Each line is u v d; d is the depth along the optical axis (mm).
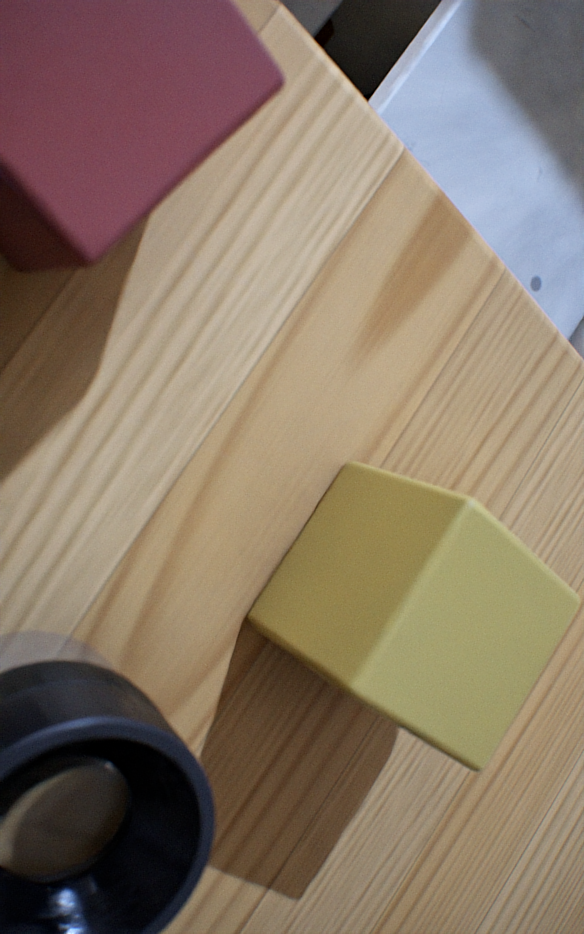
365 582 154
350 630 149
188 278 156
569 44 479
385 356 182
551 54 473
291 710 185
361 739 197
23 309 143
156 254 153
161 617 166
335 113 166
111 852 137
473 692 155
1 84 98
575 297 514
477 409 197
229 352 163
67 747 121
